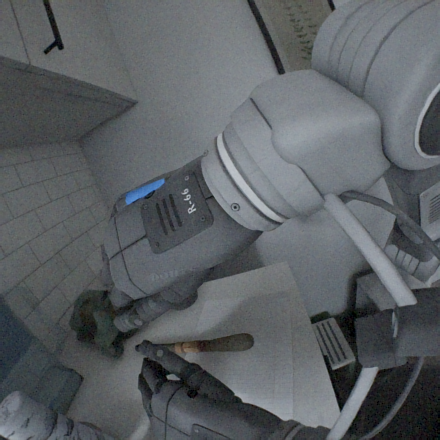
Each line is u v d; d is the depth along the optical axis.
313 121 0.053
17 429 0.062
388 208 0.064
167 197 0.104
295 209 0.078
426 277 0.188
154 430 0.111
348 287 0.891
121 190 0.745
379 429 0.055
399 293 0.058
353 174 0.067
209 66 0.539
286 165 0.065
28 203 0.416
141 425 0.184
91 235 0.646
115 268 0.115
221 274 0.888
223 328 0.316
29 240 0.400
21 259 0.364
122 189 0.743
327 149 0.057
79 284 0.532
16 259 0.350
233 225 0.096
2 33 0.126
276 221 0.095
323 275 0.864
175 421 0.106
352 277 0.864
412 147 0.050
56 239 0.492
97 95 0.408
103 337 0.302
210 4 0.430
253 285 0.392
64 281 0.480
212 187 0.088
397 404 0.055
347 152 0.058
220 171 0.081
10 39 0.139
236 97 0.583
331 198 0.075
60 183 0.547
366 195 0.070
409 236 0.167
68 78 0.274
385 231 0.748
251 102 0.070
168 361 0.153
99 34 0.382
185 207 0.098
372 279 0.743
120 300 0.128
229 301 0.373
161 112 0.614
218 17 0.453
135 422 0.189
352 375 0.707
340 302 0.937
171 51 0.516
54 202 0.511
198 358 0.273
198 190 0.096
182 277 0.111
